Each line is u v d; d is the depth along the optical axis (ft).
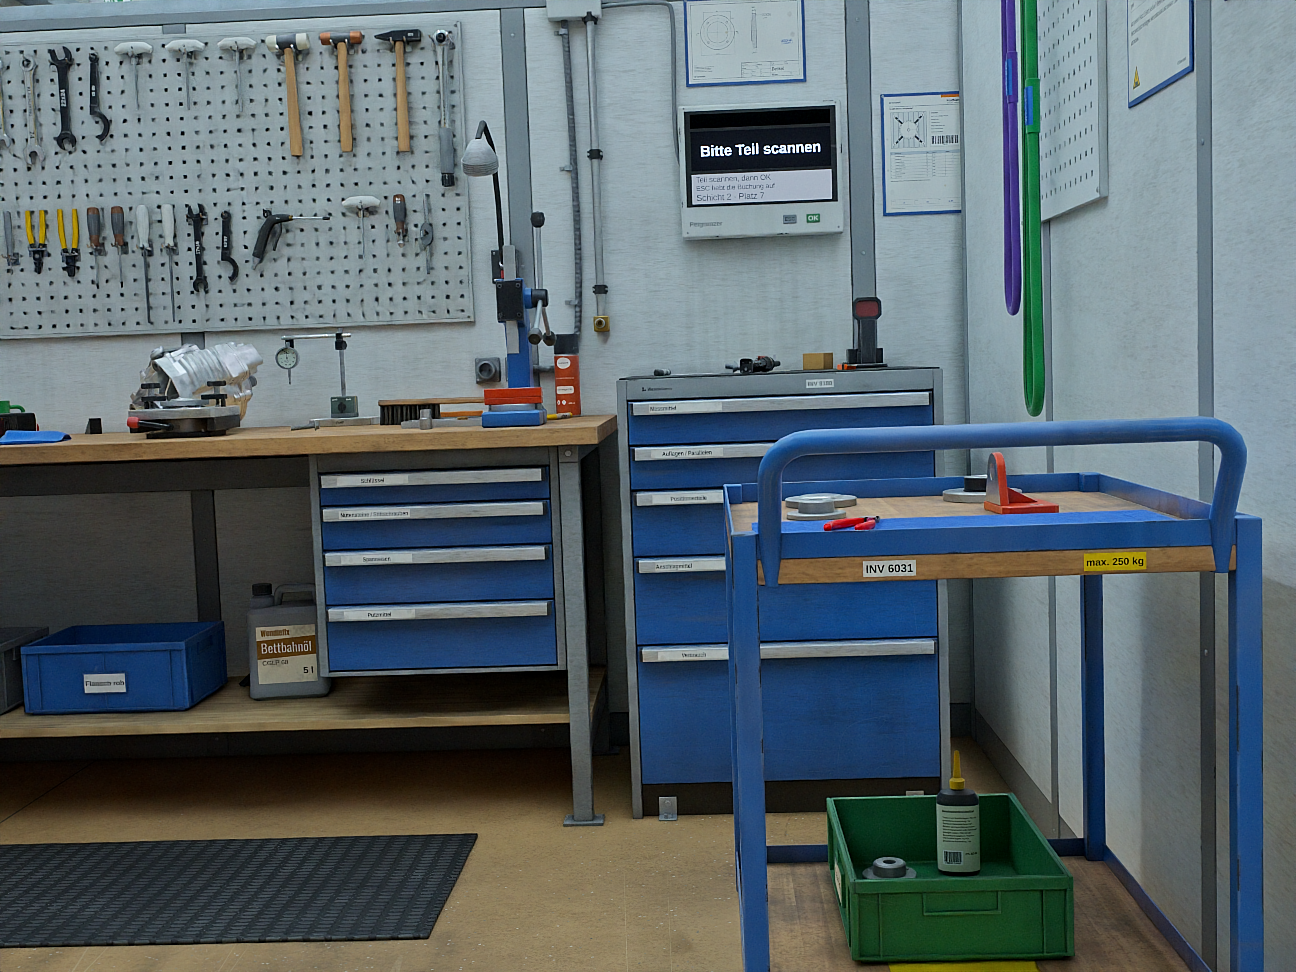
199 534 13.458
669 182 13.044
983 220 11.973
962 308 13.036
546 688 12.270
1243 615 5.629
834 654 11.001
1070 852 8.122
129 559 13.504
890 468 10.984
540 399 11.250
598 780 12.367
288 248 13.163
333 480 10.990
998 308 11.485
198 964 8.772
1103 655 8.730
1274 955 6.177
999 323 11.466
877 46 12.881
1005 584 11.572
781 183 12.804
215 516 13.443
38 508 13.497
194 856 10.689
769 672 11.143
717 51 12.922
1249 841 5.698
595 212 12.957
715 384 10.983
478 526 11.090
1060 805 9.958
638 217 13.079
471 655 11.172
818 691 11.141
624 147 13.034
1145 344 7.695
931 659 11.089
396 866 10.310
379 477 10.974
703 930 9.010
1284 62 5.760
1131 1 7.691
